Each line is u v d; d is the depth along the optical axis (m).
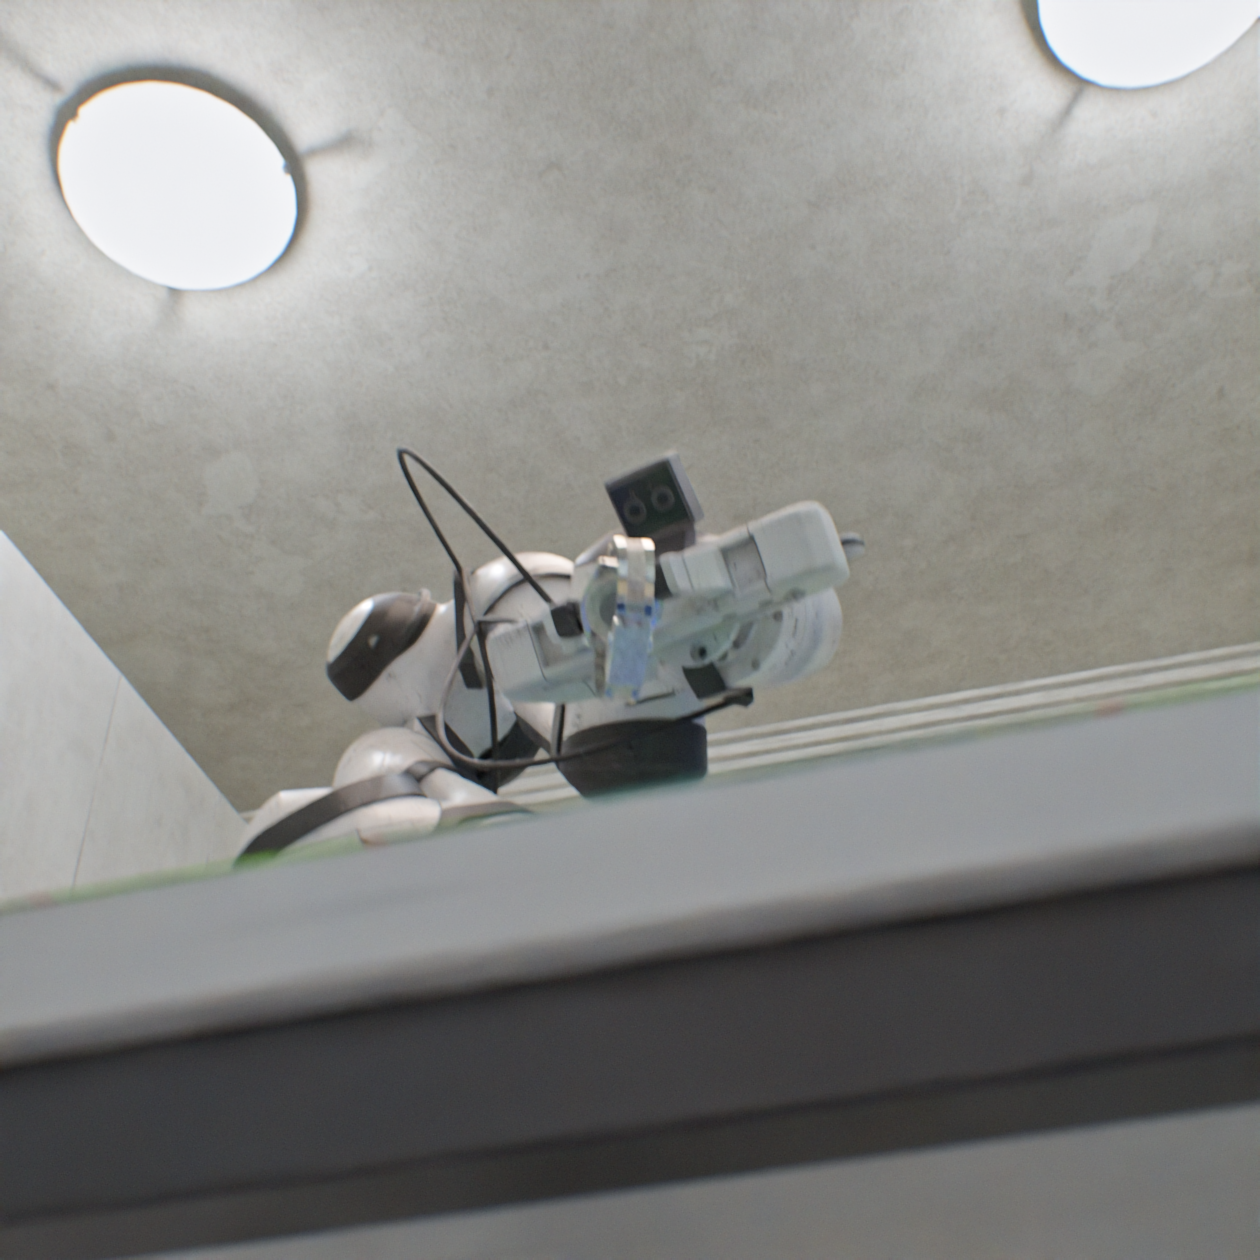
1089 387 2.467
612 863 0.236
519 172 2.060
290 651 2.914
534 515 2.637
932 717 3.184
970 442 2.556
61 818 2.258
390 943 0.237
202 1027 0.248
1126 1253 0.414
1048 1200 0.366
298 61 1.905
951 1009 0.217
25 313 2.204
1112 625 3.018
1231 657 3.104
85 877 2.300
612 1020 0.230
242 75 1.916
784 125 2.027
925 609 2.934
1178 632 3.052
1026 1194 0.360
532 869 0.240
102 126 1.905
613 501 0.761
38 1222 0.234
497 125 1.999
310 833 0.885
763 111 2.007
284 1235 0.248
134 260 2.064
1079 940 0.219
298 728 3.132
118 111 1.893
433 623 1.200
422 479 2.544
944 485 2.641
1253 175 2.143
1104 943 0.218
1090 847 0.218
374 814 0.906
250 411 2.392
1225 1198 0.374
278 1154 0.229
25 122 1.951
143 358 2.288
